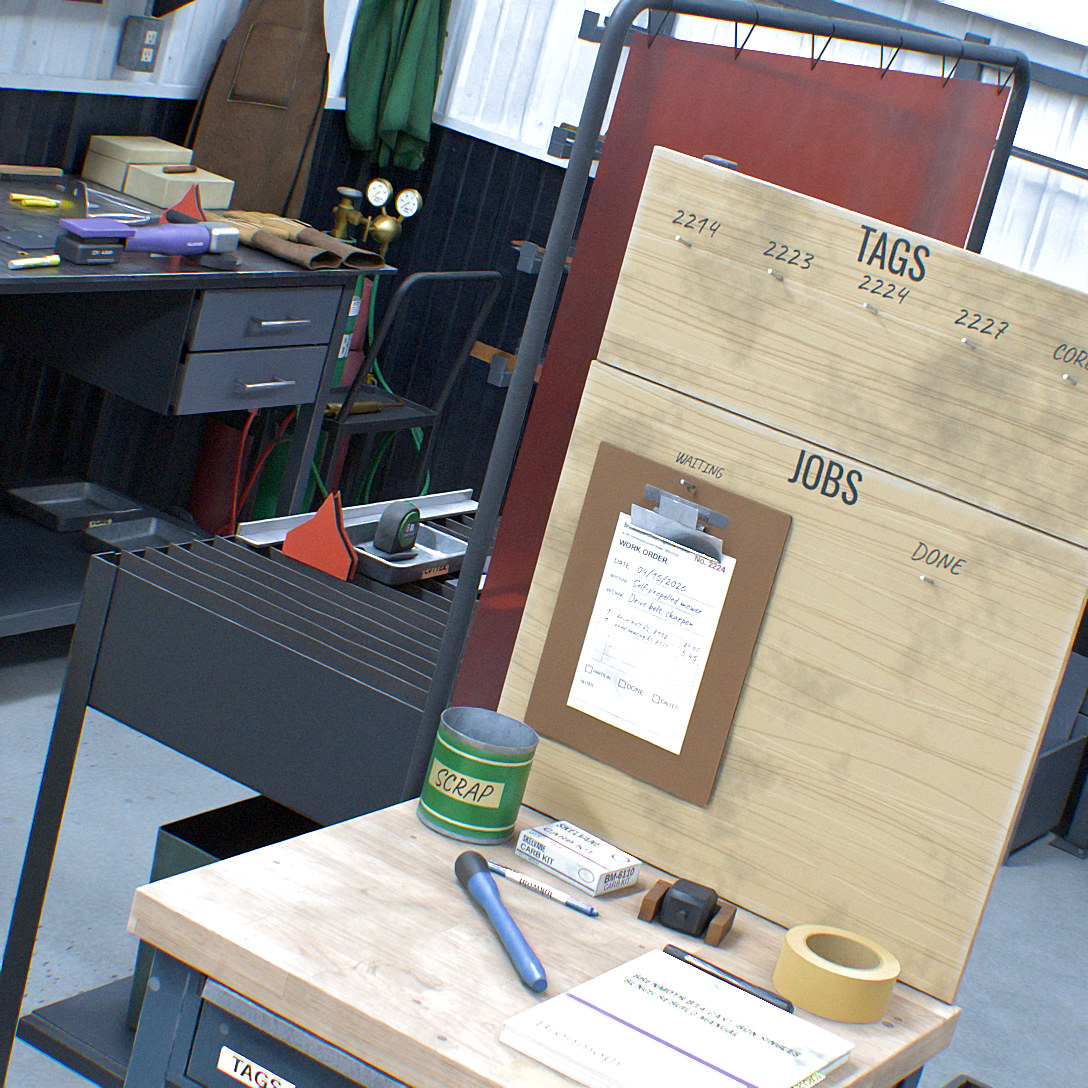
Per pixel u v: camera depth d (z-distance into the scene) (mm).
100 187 5742
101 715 5299
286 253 5459
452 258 6875
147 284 5116
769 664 2729
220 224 5239
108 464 6338
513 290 6792
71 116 5797
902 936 2679
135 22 5805
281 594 3536
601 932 2611
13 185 5504
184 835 3685
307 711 3352
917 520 2637
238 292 5382
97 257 4950
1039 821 5973
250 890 2485
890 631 2660
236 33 6089
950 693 2634
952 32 6165
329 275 5525
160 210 5668
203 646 3424
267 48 6181
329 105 6569
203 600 3474
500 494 2933
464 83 6816
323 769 3347
